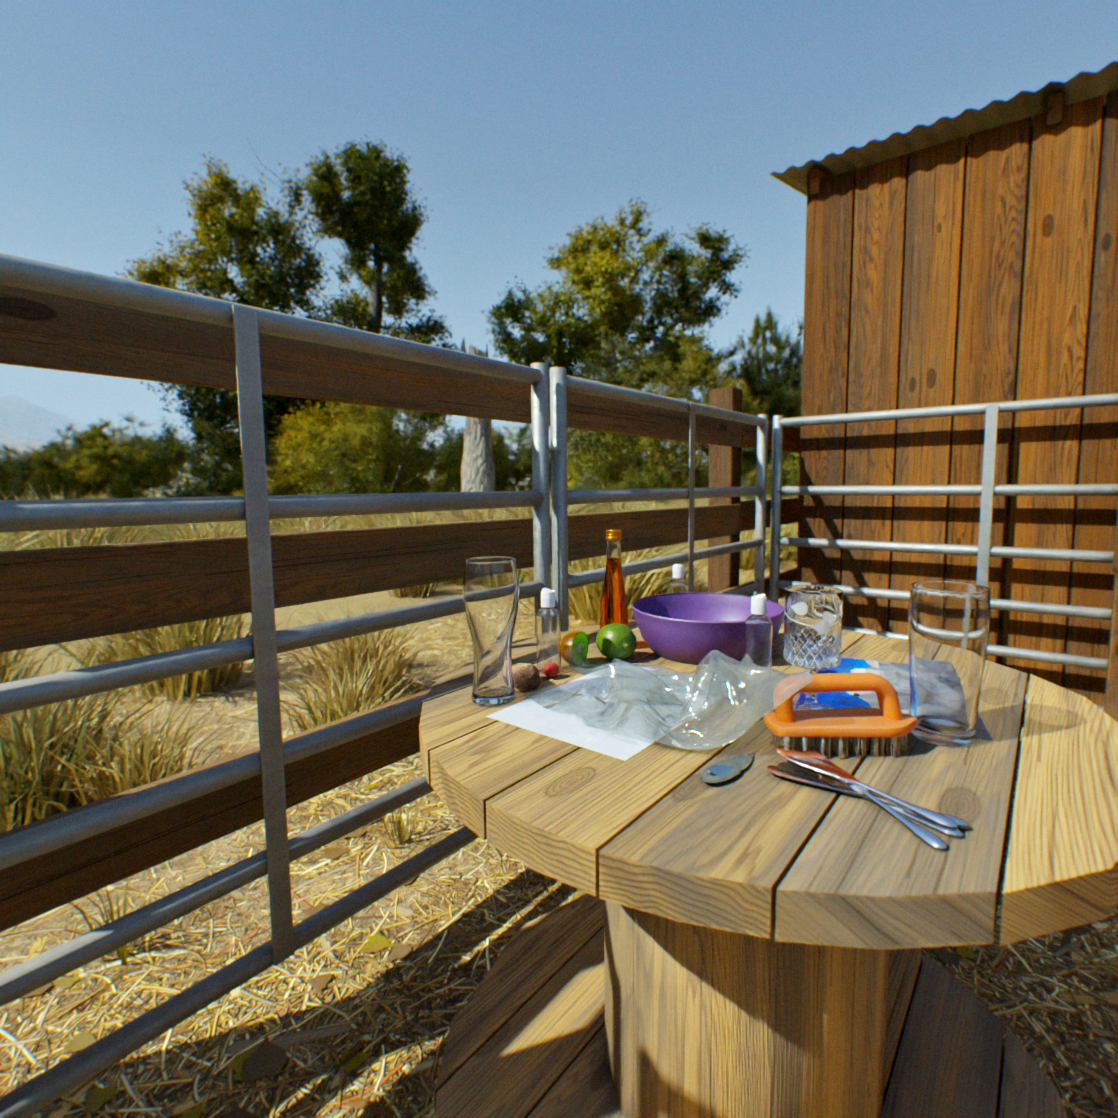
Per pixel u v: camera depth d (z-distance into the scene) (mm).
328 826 1081
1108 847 487
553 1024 994
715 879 454
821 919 439
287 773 1141
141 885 1415
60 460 44634
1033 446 2175
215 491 19501
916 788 584
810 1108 730
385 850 1542
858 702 813
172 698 2626
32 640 843
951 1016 1002
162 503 849
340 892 1384
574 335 31580
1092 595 2111
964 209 2243
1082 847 487
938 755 654
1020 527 2218
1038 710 780
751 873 459
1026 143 2118
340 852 1531
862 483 2531
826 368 2578
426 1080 944
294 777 1152
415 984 1126
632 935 806
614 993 870
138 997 1103
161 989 1120
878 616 2536
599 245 30652
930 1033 972
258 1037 1020
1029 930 444
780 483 2645
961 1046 949
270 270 21184
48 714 1734
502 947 1214
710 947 728
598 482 20391
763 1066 724
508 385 1543
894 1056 938
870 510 2521
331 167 25723
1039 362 2145
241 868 965
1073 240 2063
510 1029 986
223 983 948
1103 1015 1048
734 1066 730
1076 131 2036
